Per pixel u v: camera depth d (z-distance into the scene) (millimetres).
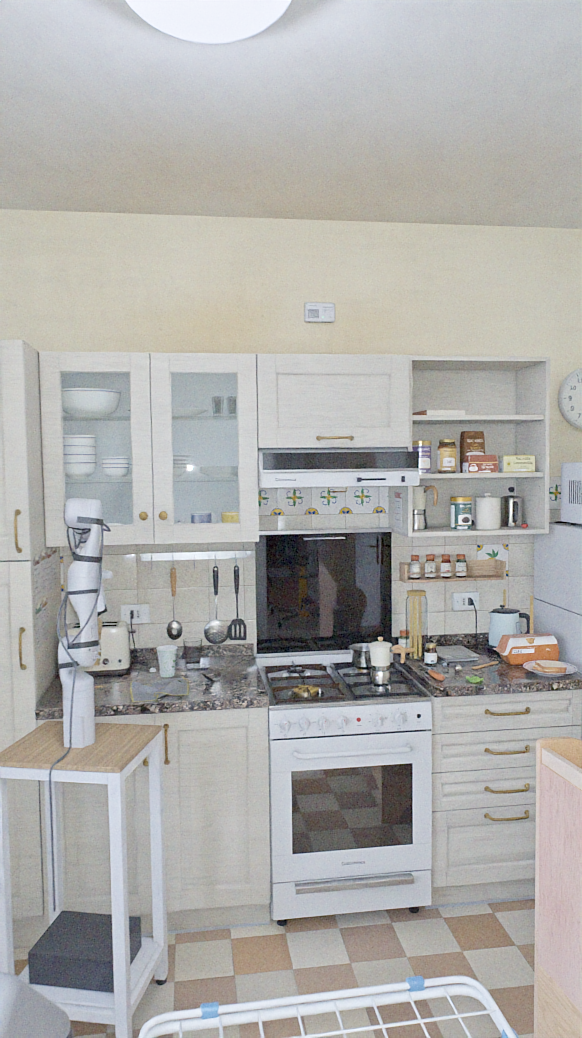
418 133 2366
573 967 1813
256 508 2882
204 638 3219
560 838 1853
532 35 1837
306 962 2583
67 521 2262
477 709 2798
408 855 2768
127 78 2013
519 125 2320
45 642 2759
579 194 2915
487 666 2999
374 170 2655
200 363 2818
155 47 1868
